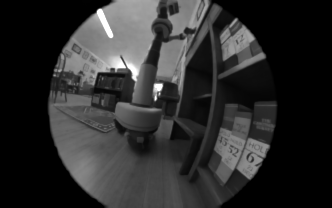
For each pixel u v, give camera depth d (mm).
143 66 475
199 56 444
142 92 472
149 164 278
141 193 135
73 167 111
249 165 68
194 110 601
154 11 1346
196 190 156
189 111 640
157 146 458
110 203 78
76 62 2575
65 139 188
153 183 181
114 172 181
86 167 142
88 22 1263
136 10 1285
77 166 124
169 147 470
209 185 111
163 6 314
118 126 500
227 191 79
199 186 160
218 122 194
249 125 95
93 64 3982
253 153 71
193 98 608
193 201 116
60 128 224
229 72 140
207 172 156
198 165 194
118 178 163
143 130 351
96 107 1110
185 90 638
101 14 817
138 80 482
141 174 211
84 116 546
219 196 74
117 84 1126
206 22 227
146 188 156
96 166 169
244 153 90
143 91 473
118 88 1125
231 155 116
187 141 608
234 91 195
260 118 76
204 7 682
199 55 433
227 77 157
